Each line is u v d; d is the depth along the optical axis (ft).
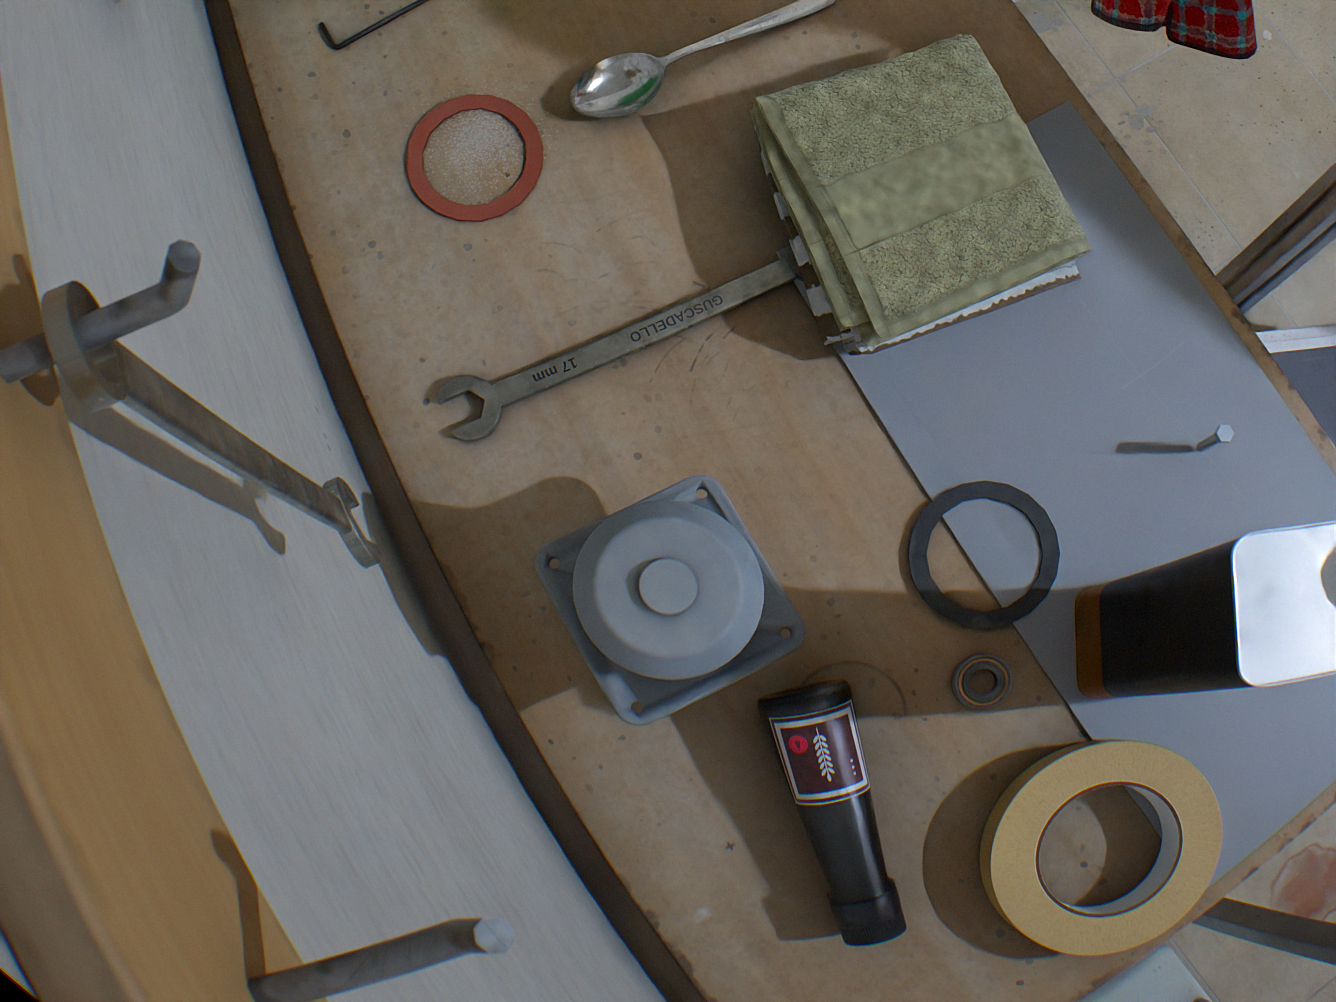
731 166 2.178
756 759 1.546
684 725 1.566
